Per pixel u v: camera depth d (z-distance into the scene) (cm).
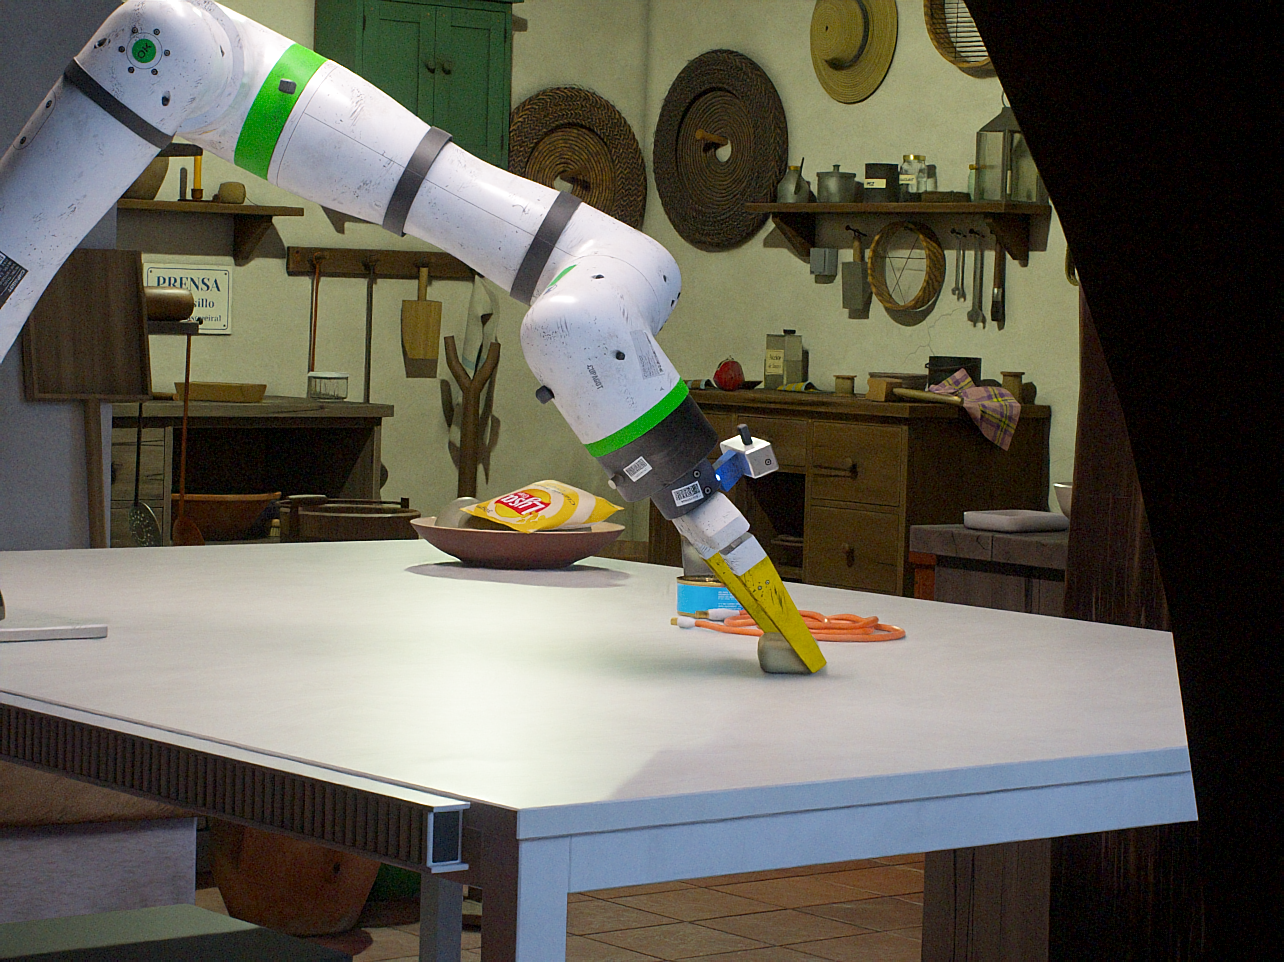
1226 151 51.4
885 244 966.9
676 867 219.2
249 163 294.9
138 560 384.5
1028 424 916.4
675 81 1036.2
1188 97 51.3
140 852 544.6
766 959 562.7
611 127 1042.1
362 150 291.7
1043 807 241.5
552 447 1041.5
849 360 983.2
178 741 237.0
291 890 563.0
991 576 425.3
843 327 985.1
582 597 355.5
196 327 702.3
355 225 988.8
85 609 325.9
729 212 1017.9
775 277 1008.8
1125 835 378.3
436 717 252.4
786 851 225.5
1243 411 54.3
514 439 1031.9
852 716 261.0
